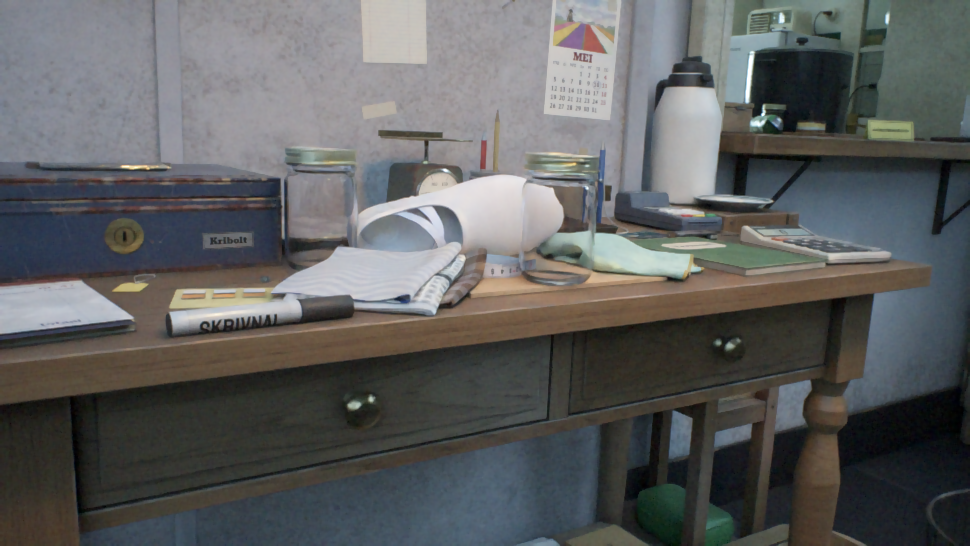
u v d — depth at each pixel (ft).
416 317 2.021
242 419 2.018
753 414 4.847
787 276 2.859
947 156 6.044
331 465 2.190
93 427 1.840
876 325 7.244
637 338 2.715
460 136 4.134
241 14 3.447
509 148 4.309
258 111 3.561
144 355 1.673
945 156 6.029
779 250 3.395
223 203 2.526
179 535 3.710
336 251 2.499
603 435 4.675
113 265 2.377
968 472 7.335
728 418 4.726
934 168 7.277
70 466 1.773
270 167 3.636
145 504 1.936
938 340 7.884
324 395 2.127
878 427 7.511
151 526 3.648
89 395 1.822
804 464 3.493
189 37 3.353
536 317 2.215
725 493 6.449
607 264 2.666
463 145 4.154
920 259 7.434
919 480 7.115
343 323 1.931
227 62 3.452
